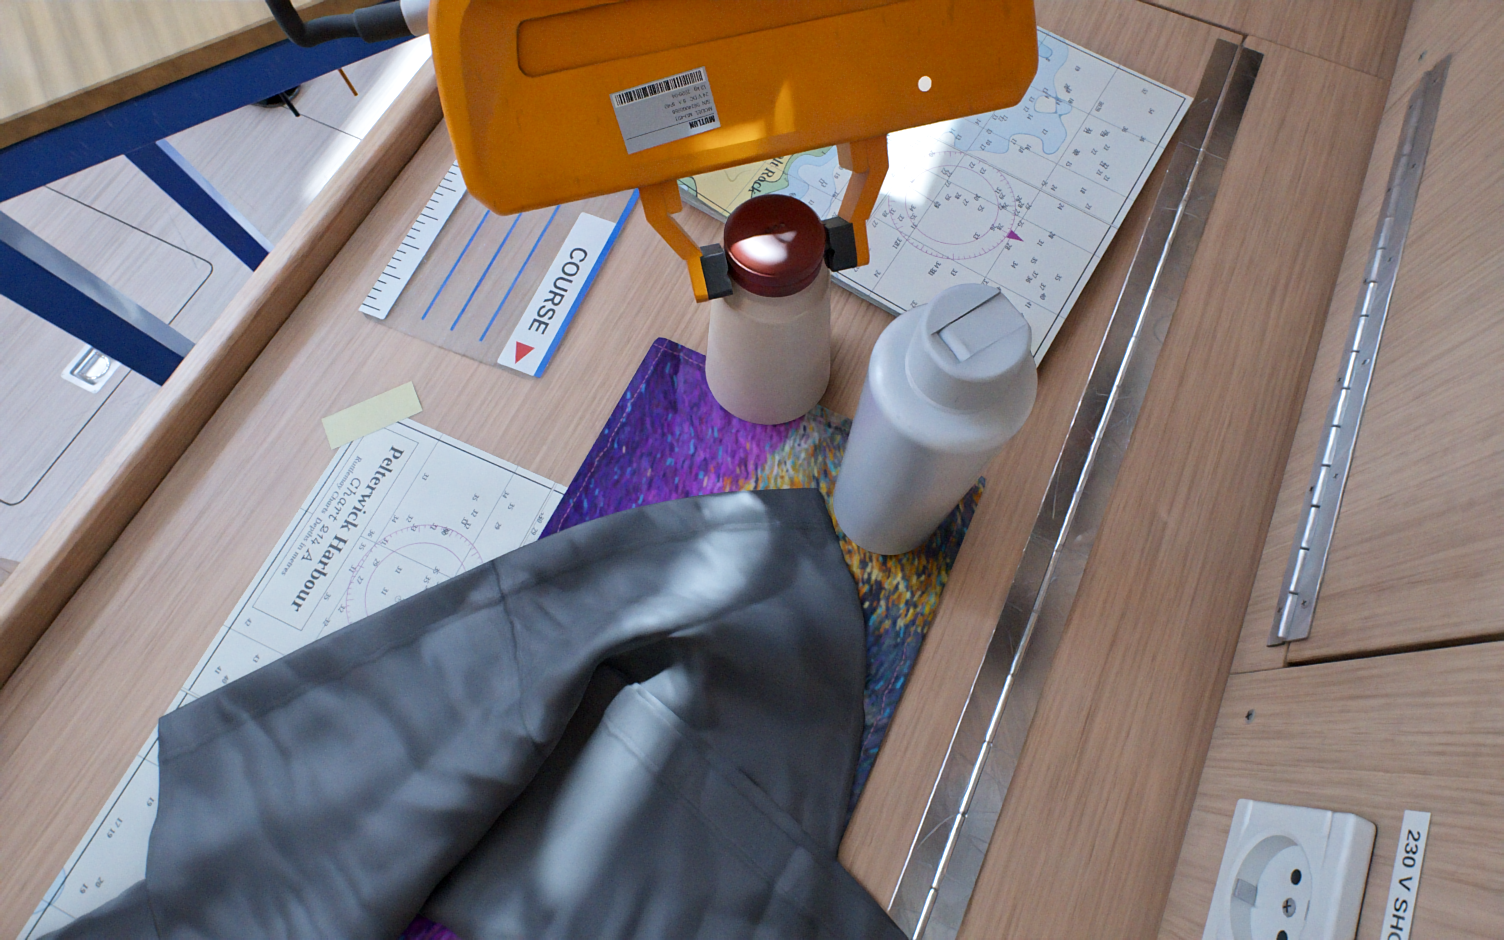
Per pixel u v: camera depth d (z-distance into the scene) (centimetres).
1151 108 43.9
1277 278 40.9
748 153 26.6
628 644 31.7
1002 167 42.3
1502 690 20.8
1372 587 27.5
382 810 30.8
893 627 34.9
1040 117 43.7
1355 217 41.9
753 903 30.9
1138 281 40.8
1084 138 43.2
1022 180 42.1
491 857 31.3
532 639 34.1
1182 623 35.0
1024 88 27.2
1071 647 34.7
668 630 32.2
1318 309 40.3
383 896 29.3
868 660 34.4
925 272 40.4
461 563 36.0
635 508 36.5
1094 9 47.2
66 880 31.7
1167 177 43.0
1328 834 23.5
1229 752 31.6
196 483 37.3
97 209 143.2
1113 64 45.0
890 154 42.8
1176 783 32.8
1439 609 24.0
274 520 36.7
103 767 33.2
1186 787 32.8
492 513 36.8
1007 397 22.5
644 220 42.2
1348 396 34.2
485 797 30.2
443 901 30.5
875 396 23.0
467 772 30.7
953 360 20.4
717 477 37.2
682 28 24.9
